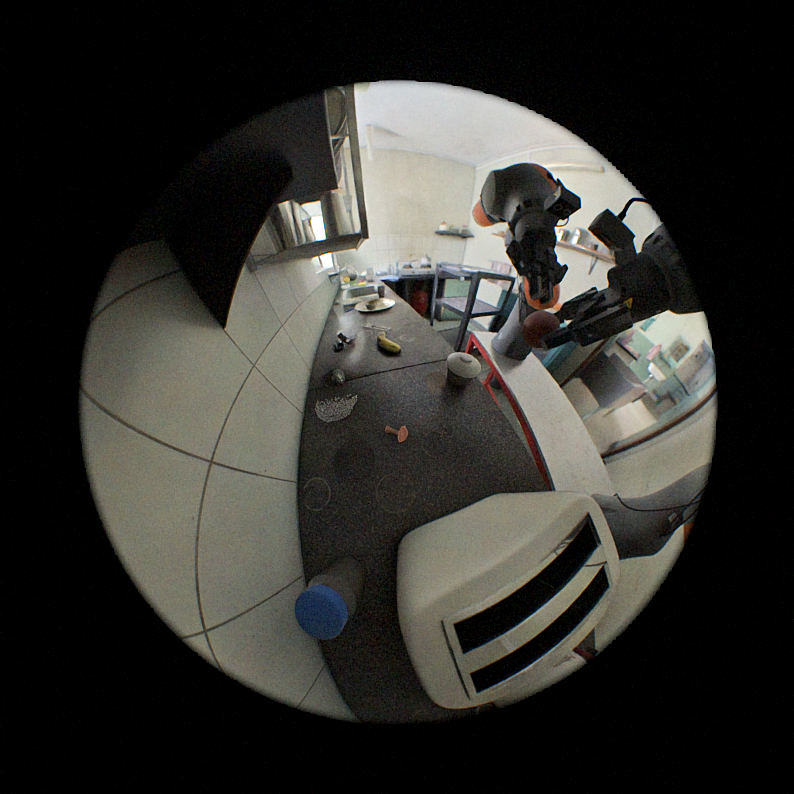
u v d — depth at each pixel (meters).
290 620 0.075
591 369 0.976
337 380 0.408
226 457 0.127
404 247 1.675
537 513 0.093
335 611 0.076
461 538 0.118
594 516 0.061
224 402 0.142
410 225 1.412
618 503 0.135
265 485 0.181
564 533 0.064
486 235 1.296
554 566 0.061
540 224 0.095
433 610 0.050
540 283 0.135
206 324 0.110
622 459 0.520
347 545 0.199
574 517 0.069
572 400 1.282
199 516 0.064
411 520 0.226
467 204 1.159
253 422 0.195
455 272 0.963
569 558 0.057
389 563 0.181
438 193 1.038
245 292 0.181
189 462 0.075
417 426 0.345
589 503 0.070
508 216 0.131
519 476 0.252
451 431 0.332
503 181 0.087
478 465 0.279
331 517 0.229
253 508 0.140
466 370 0.340
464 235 1.460
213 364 0.126
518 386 0.531
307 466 0.290
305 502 0.243
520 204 0.097
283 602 0.090
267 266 0.239
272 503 0.179
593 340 0.078
